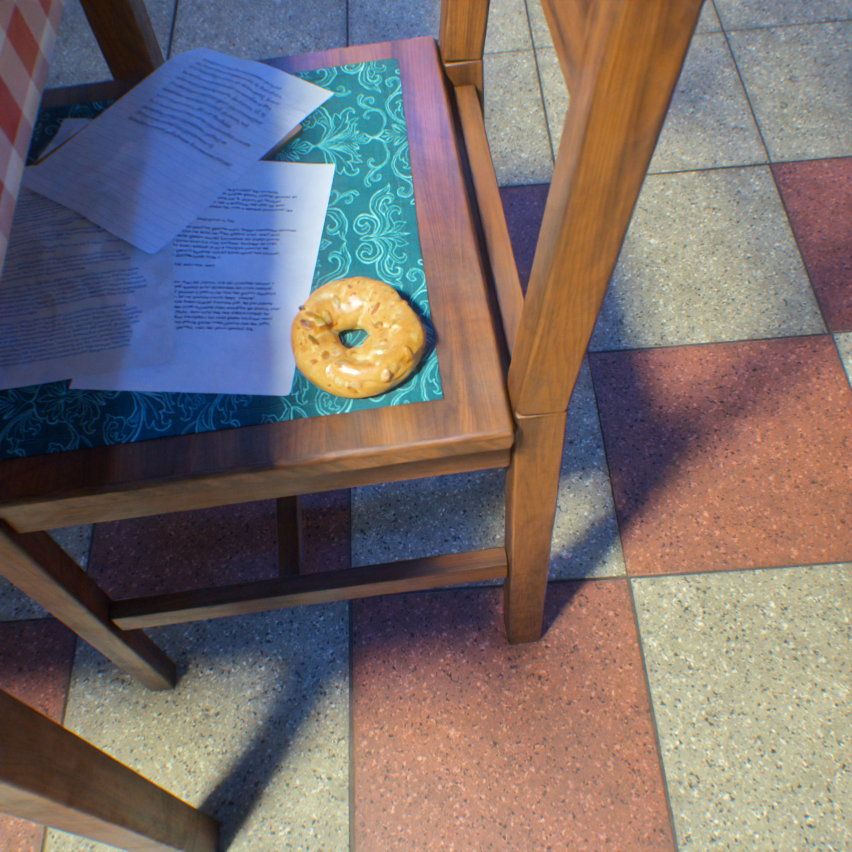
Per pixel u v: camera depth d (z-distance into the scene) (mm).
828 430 1048
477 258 632
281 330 606
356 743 902
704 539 989
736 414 1068
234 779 893
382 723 911
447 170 677
